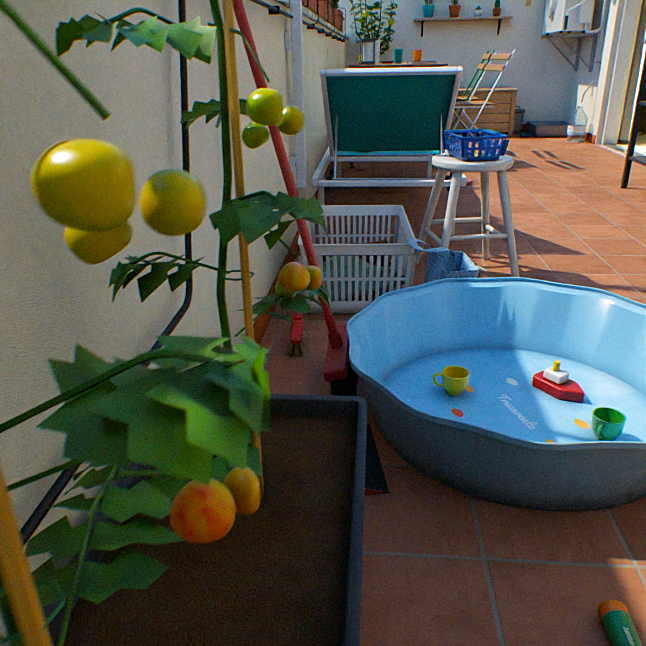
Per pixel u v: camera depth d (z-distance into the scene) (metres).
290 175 1.361
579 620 0.907
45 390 0.646
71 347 0.700
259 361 0.273
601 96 5.493
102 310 0.778
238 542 0.697
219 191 1.344
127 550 0.385
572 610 0.923
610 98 5.417
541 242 2.731
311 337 1.844
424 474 1.230
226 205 0.600
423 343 1.690
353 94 2.637
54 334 0.662
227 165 0.619
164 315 1.008
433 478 1.210
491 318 1.726
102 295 0.777
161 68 0.972
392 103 2.684
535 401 1.470
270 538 0.704
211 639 0.582
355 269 1.926
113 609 0.617
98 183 0.186
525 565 1.006
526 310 1.708
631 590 0.956
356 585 0.603
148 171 0.925
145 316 0.924
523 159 4.900
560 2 5.571
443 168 2.117
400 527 1.093
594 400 1.469
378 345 1.548
